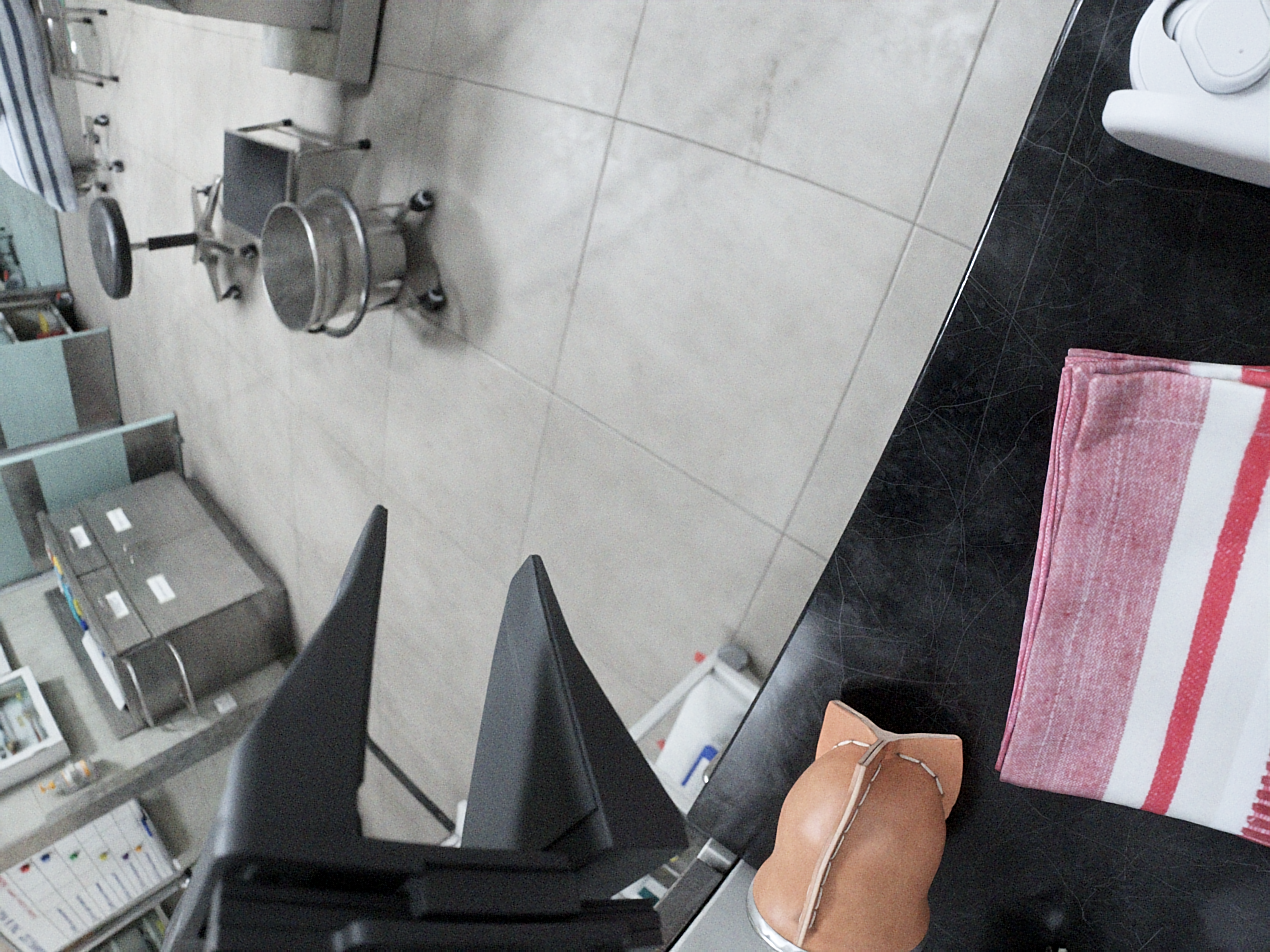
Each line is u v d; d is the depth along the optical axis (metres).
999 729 0.245
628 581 1.546
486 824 0.153
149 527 2.814
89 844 2.251
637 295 1.289
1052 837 0.243
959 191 0.896
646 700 1.643
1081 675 0.205
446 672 2.194
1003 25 0.774
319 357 2.070
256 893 0.082
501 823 0.148
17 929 2.149
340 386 2.039
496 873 0.102
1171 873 0.215
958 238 0.921
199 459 3.164
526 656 0.159
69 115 1.017
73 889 2.282
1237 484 0.164
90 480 2.943
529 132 1.311
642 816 0.128
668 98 1.113
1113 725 0.203
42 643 2.611
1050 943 0.256
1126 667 0.197
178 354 2.954
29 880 2.091
